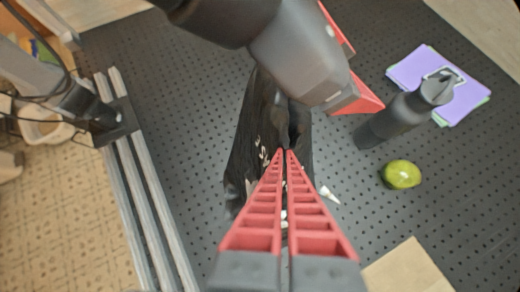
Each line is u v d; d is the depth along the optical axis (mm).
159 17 683
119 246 1166
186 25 77
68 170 1319
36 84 331
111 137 510
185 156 517
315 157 510
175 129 543
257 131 241
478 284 418
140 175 503
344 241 69
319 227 82
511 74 575
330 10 675
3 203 1260
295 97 97
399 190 480
